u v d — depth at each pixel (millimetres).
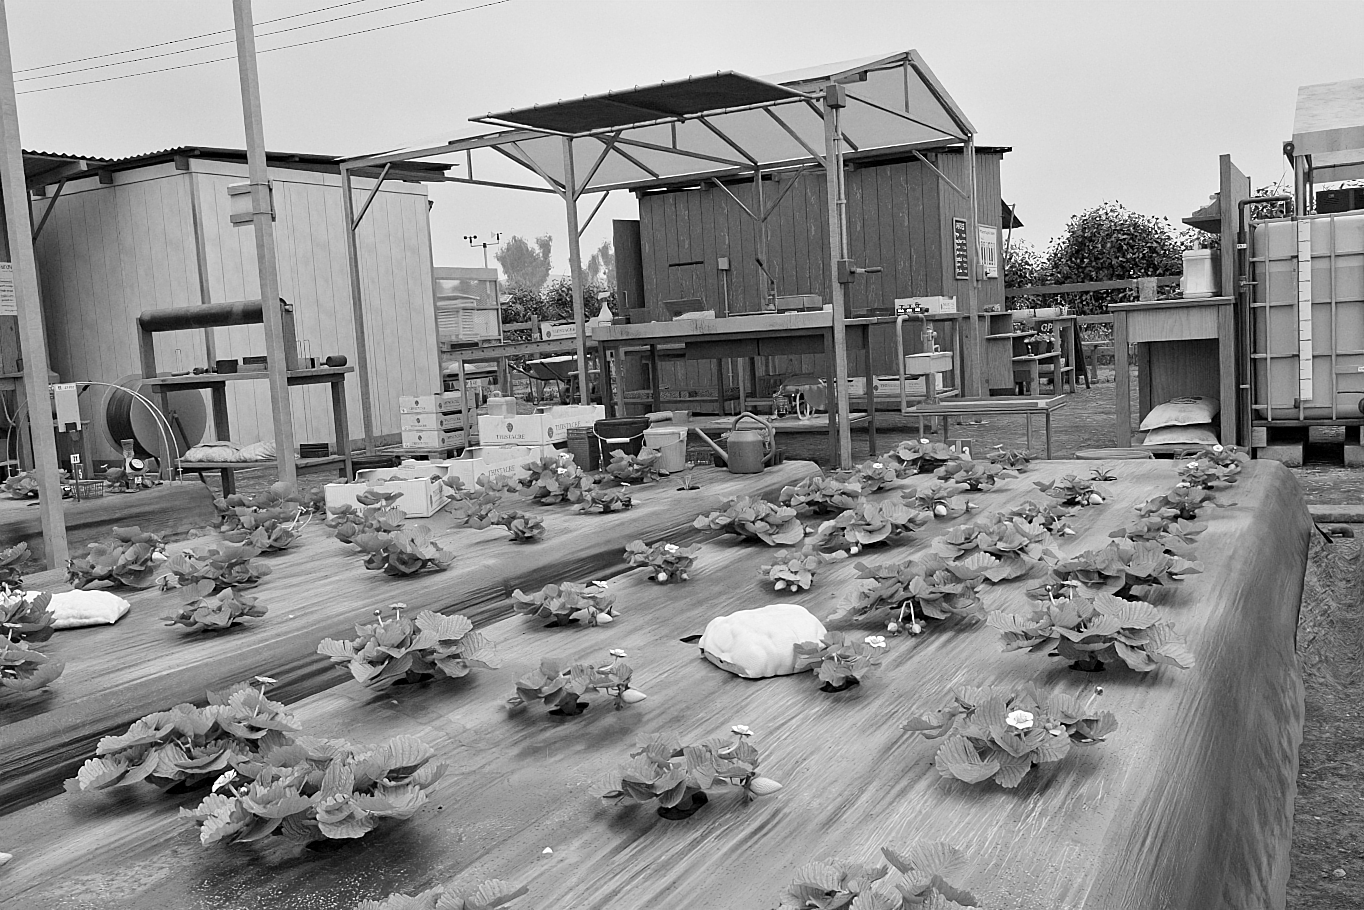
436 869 1288
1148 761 1475
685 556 2687
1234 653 2030
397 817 1320
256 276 9366
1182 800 1431
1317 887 1714
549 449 4921
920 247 10495
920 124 8083
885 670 1917
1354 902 1658
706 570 2783
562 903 1191
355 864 1312
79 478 6314
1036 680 1807
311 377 6204
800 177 10962
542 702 1859
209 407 9063
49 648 2423
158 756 1521
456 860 1307
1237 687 1939
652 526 3680
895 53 7599
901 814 1344
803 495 3474
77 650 2376
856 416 7326
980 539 2548
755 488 4330
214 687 2251
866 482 3918
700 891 1196
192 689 2213
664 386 10268
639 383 12109
